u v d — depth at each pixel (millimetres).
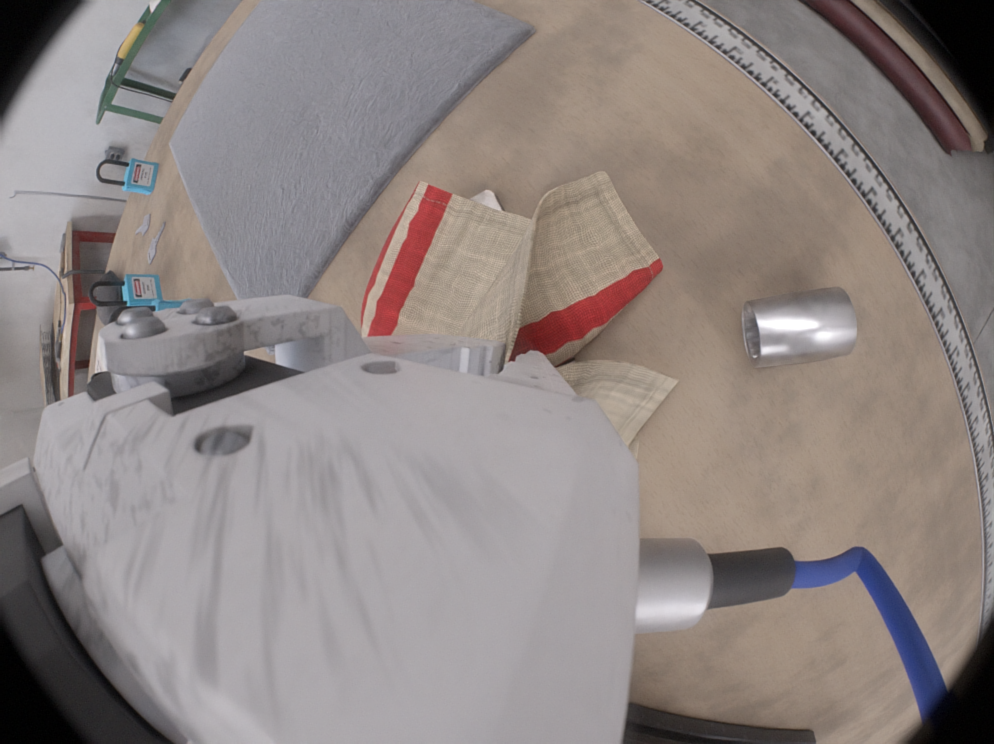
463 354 88
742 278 147
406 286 185
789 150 128
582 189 159
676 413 164
